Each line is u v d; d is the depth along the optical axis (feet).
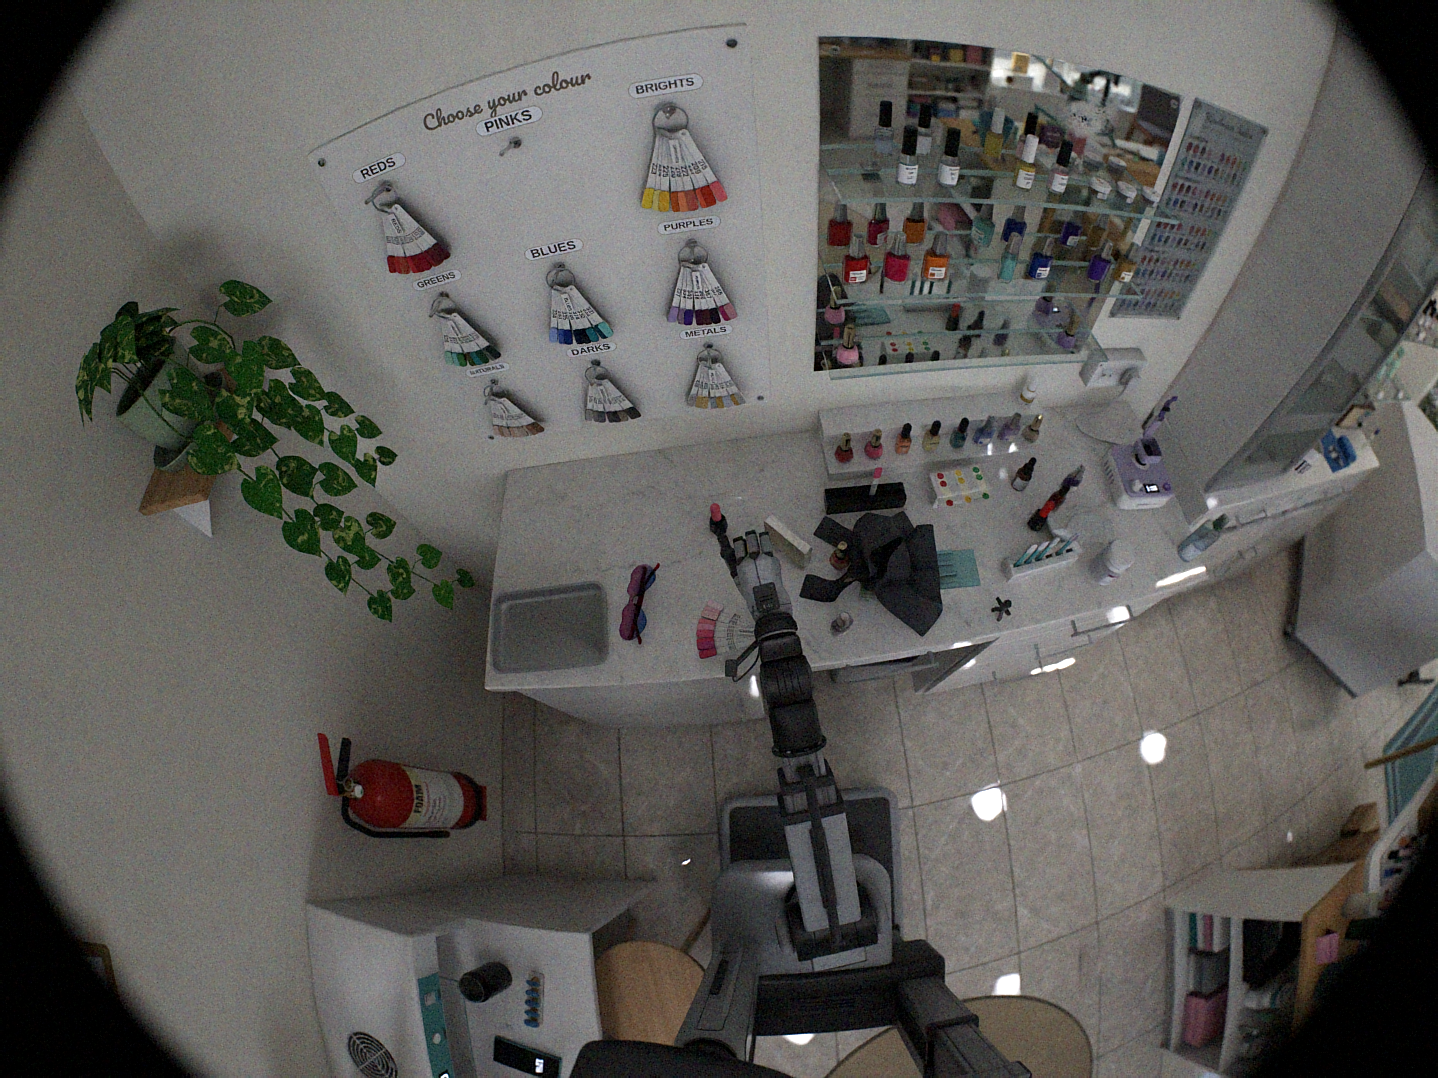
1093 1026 2.876
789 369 3.124
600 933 4.294
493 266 2.239
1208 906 2.777
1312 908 1.449
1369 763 3.063
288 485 1.873
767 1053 3.447
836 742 5.173
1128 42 1.294
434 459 3.544
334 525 2.198
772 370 3.123
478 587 5.372
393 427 3.194
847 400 3.401
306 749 2.504
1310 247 1.595
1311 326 1.768
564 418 3.235
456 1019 2.127
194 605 1.882
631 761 5.268
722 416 3.453
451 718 4.358
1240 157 1.591
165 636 1.639
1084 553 2.957
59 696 0.886
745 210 2.142
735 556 2.745
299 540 1.949
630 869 4.661
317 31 1.116
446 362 2.637
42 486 0.955
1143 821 4.081
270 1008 1.258
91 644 1.151
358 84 1.380
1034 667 4.794
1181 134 1.613
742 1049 1.282
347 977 1.736
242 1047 0.882
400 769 2.882
